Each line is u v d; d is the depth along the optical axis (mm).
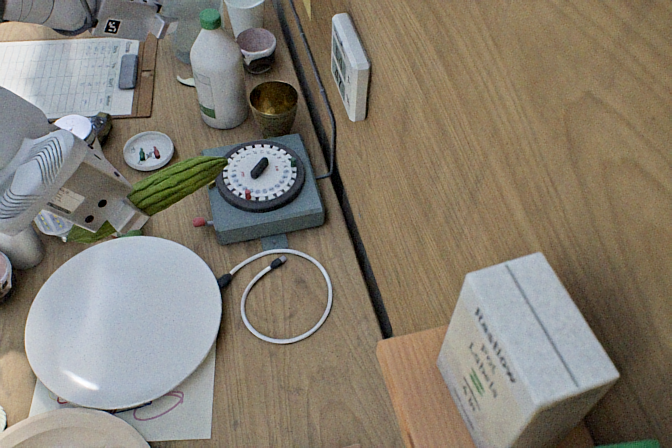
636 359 345
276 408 882
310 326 954
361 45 755
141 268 992
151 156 1130
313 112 1292
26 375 901
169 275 986
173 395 888
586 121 347
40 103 1199
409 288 767
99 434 840
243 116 1175
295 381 905
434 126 577
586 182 359
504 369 328
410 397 418
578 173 365
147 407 878
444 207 593
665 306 313
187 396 888
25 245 960
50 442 842
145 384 883
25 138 498
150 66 1264
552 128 383
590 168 352
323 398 891
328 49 951
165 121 1185
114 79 1240
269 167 1047
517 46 404
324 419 875
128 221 603
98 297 962
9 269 929
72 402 853
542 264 348
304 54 1157
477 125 487
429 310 704
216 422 869
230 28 1341
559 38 357
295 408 882
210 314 940
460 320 369
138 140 1146
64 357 905
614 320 358
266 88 1133
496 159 466
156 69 1265
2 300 939
